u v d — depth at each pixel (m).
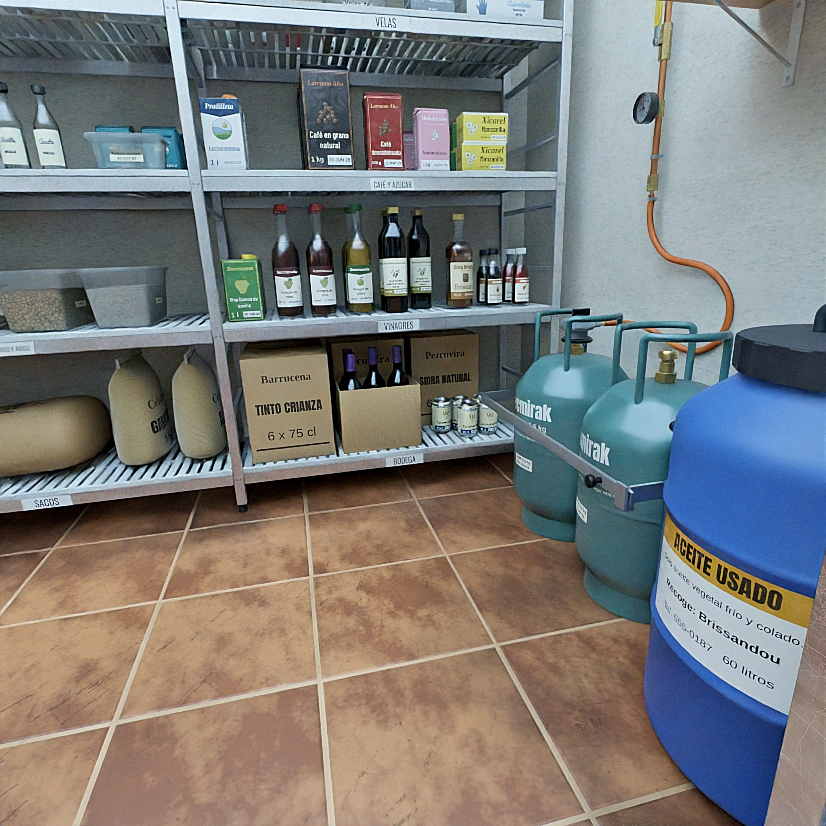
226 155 1.323
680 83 1.163
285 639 1.033
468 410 1.695
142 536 1.452
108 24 1.315
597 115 1.470
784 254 0.962
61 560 1.341
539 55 1.747
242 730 0.833
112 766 0.780
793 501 0.526
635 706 0.853
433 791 0.728
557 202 1.534
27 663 0.991
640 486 0.851
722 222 1.090
